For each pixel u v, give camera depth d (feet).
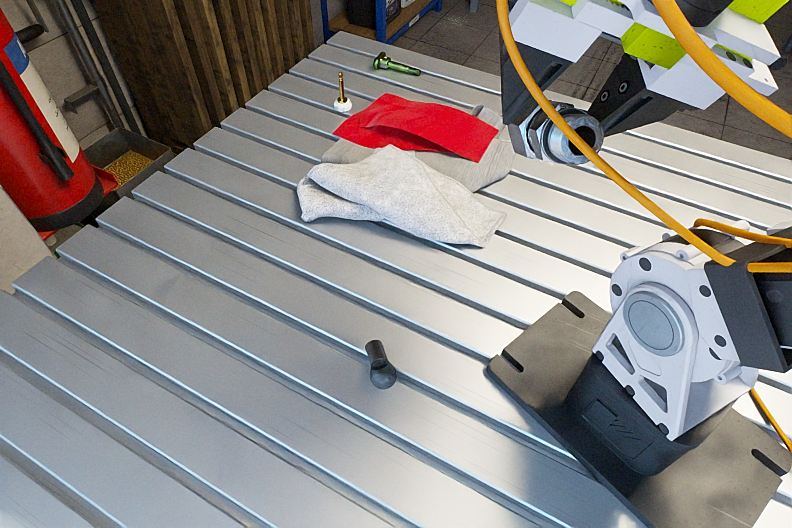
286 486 1.237
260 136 2.122
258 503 1.211
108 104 5.014
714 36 0.770
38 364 1.433
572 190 1.947
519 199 1.906
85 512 1.227
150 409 1.355
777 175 2.027
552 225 1.822
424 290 1.625
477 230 1.779
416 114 2.085
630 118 0.982
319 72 2.453
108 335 1.497
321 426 1.334
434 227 1.695
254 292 1.608
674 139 2.163
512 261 1.710
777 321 0.766
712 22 0.791
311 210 1.764
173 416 1.344
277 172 1.978
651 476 1.235
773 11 0.848
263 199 1.880
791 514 1.218
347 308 1.575
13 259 2.562
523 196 1.917
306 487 1.236
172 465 1.301
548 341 1.473
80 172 2.851
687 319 0.918
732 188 1.978
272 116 2.241
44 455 1.273
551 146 0.933
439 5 9.179
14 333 1.496
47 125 2.578
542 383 1.388
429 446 1.306
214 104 5.155
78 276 1.635
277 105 2.269
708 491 1.215
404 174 1.760
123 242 1.732
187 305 1.571
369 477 1.254
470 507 1.214
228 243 1.790
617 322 1.086
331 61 2.521
